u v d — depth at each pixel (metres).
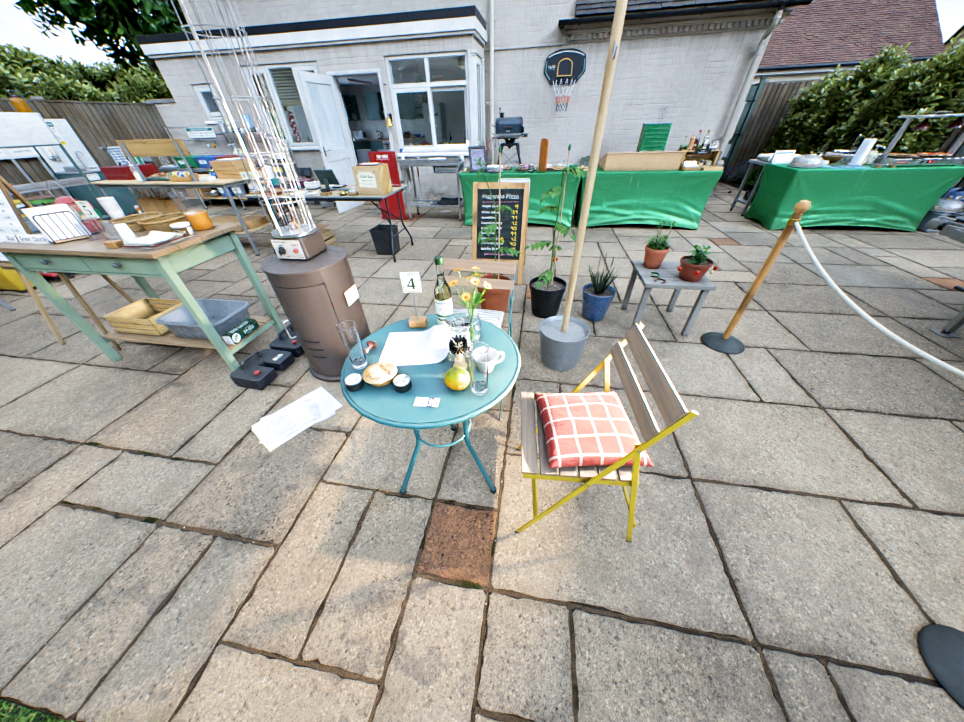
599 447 1.010
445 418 0.859
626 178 4.282
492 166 4.630
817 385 1.921
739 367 2.076
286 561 1.232
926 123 3.686
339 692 0.944
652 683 0.941
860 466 1.484
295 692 0.948
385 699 0.930
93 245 1.727
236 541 1.298
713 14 4.867
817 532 1.260
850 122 4.992
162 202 4.300
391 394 0.942
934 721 0.871
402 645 1.024
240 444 1.694
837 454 1.538
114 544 1.303
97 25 8.180
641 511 1.345
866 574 1.144
